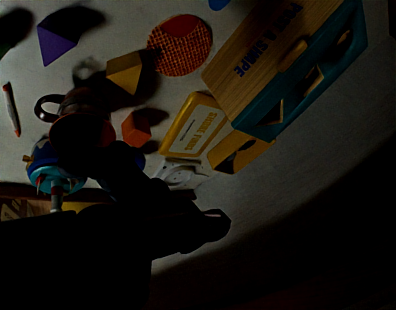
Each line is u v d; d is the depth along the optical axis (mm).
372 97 352
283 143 471
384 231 248
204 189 581
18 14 124
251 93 199
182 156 411
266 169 490
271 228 461
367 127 356
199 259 554
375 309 261
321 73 188
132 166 85
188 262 570
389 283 166
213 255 536
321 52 159
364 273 197
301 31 158
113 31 185
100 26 174
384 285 170
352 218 346
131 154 88
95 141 237
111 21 175
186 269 567
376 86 345
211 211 89
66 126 220
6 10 115
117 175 81
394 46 312
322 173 410
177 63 240
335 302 207
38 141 251
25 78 177
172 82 270
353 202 353
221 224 83
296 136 455
